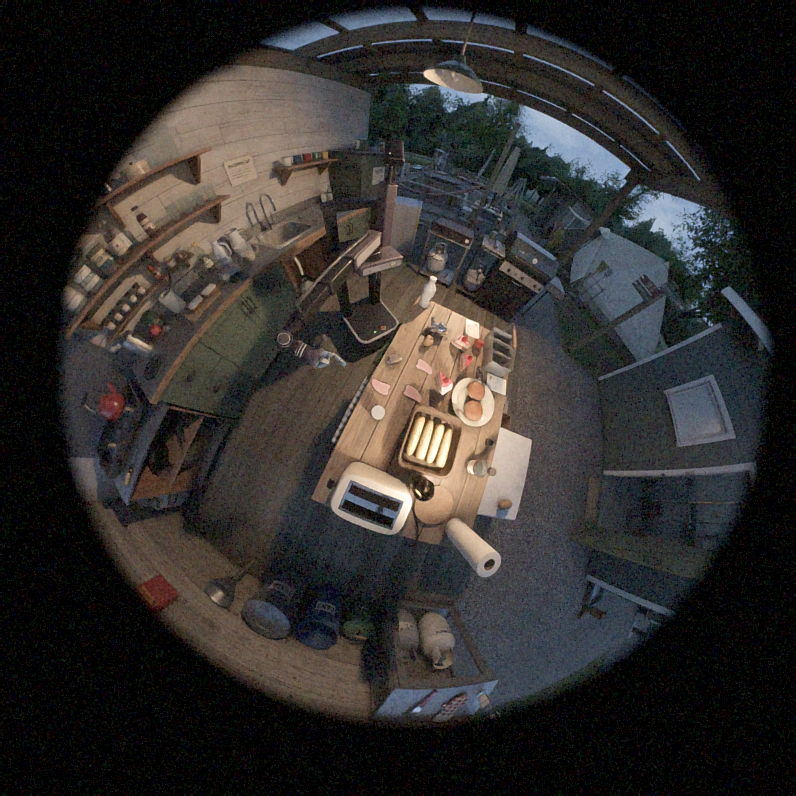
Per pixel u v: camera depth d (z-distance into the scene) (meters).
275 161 0.699
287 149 0.695
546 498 1.458
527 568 1.067
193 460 0.773
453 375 0.865
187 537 0.477
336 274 0.659
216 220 0.621
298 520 0.987
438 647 0.439
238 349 0.955
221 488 0.876
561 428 1.896
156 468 0.460
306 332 1.686
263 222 0.991
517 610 0.808
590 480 1.643
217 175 0.427
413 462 0.653
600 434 2.041
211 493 0.819
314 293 0.605
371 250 0.860
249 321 0.967
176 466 0.557
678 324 17.237
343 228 1.419
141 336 0.365
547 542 1.220
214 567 0.453
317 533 0.980
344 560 0.925
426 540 0.528
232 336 0.865
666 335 20.780
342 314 1.581
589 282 3.635
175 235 0.417
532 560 1.113
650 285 1.140
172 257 0.466
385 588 0.865
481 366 0.919
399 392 0.770
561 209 5.869
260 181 0.725
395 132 19.993
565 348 2.647
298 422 1.326
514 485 0.853
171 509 0.540
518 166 20.222
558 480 1.576
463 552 0.392
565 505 1.446
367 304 1.691
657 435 1.137
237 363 0.981
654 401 1.331
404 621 0.619
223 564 0.531
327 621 0.454
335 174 1.229
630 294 2.908
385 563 0.979
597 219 1.067
